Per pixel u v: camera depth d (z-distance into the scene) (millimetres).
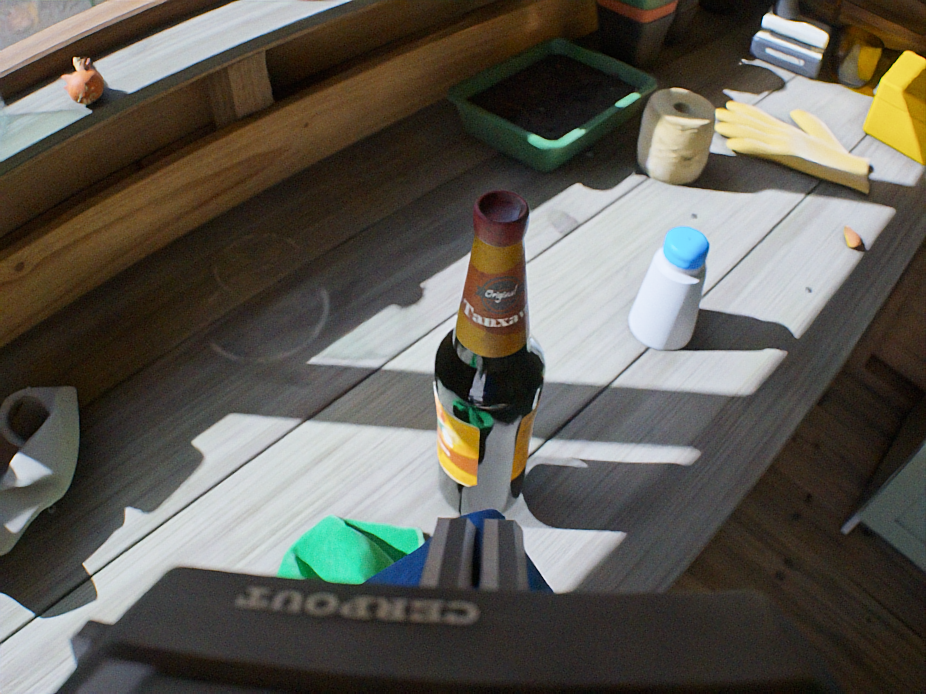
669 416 588
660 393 603
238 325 647
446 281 685
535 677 79
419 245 718
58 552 496
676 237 569
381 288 679
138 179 649
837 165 827
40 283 623
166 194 680
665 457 562
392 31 879
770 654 82
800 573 1394
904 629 1295
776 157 818
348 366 618
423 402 595
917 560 1283
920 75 852
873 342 1634
